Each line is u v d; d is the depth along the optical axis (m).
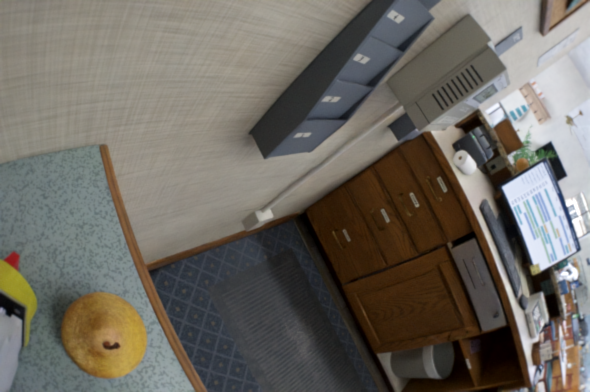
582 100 2.750
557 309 1.117
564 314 1.021
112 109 0.261
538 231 1.034
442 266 1.115
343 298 1.644
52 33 0.144
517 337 0.871
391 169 1.204
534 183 1.027
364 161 1.155
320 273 1.629
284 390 1.185
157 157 0.399
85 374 0.191
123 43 0.196
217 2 0.206
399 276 1.273
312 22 0.282
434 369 1.224
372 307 1.417
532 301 1.037
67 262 0.226
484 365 1.163
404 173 1.166
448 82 0.428
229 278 1.306
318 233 1.569
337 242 1.492
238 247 1.407
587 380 3.279
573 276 3.948
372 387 1.470
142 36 0.201
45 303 0.197
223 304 1.228
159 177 0.459
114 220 0.273
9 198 0.207
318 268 1.636
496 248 0.992
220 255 1.332
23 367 0.156
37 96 0.183
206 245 1.211
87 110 0.240
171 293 1.121
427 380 1.384
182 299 1.137
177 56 0.245
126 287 0.253
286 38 0.292
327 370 1.360
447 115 0.469
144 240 0.742
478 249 0.973
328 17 0.284
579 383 3.174
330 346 1.441
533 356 0.884
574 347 4.303
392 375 1.441
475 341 1.184
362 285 1.432
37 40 0.140
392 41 0.347
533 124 3.498
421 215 1.148
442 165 1.020
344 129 0.675
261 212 1.061
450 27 0.395
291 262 1.544
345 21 0.301
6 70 0.139
